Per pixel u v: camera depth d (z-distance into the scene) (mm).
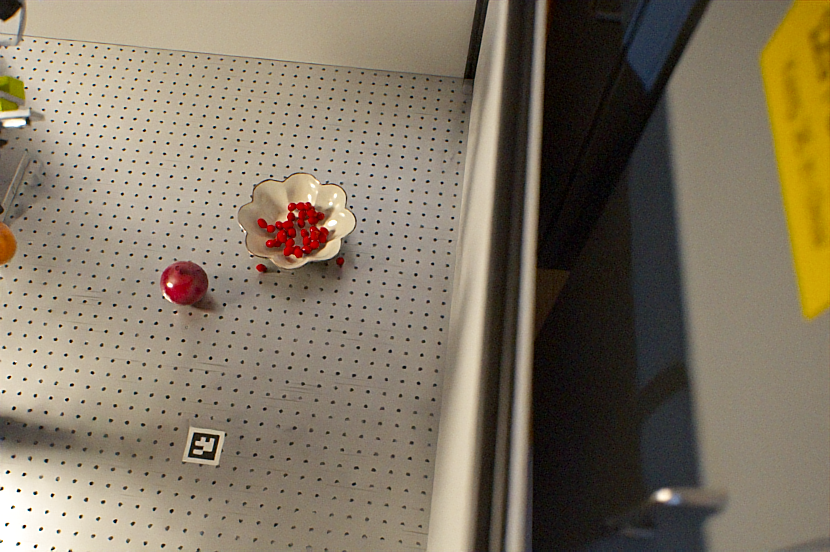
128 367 1004
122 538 904
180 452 951
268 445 955
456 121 1195
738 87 354
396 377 997
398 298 1056
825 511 251
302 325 1032
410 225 1106
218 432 963
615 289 527
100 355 1012
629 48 568
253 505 921
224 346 1018
